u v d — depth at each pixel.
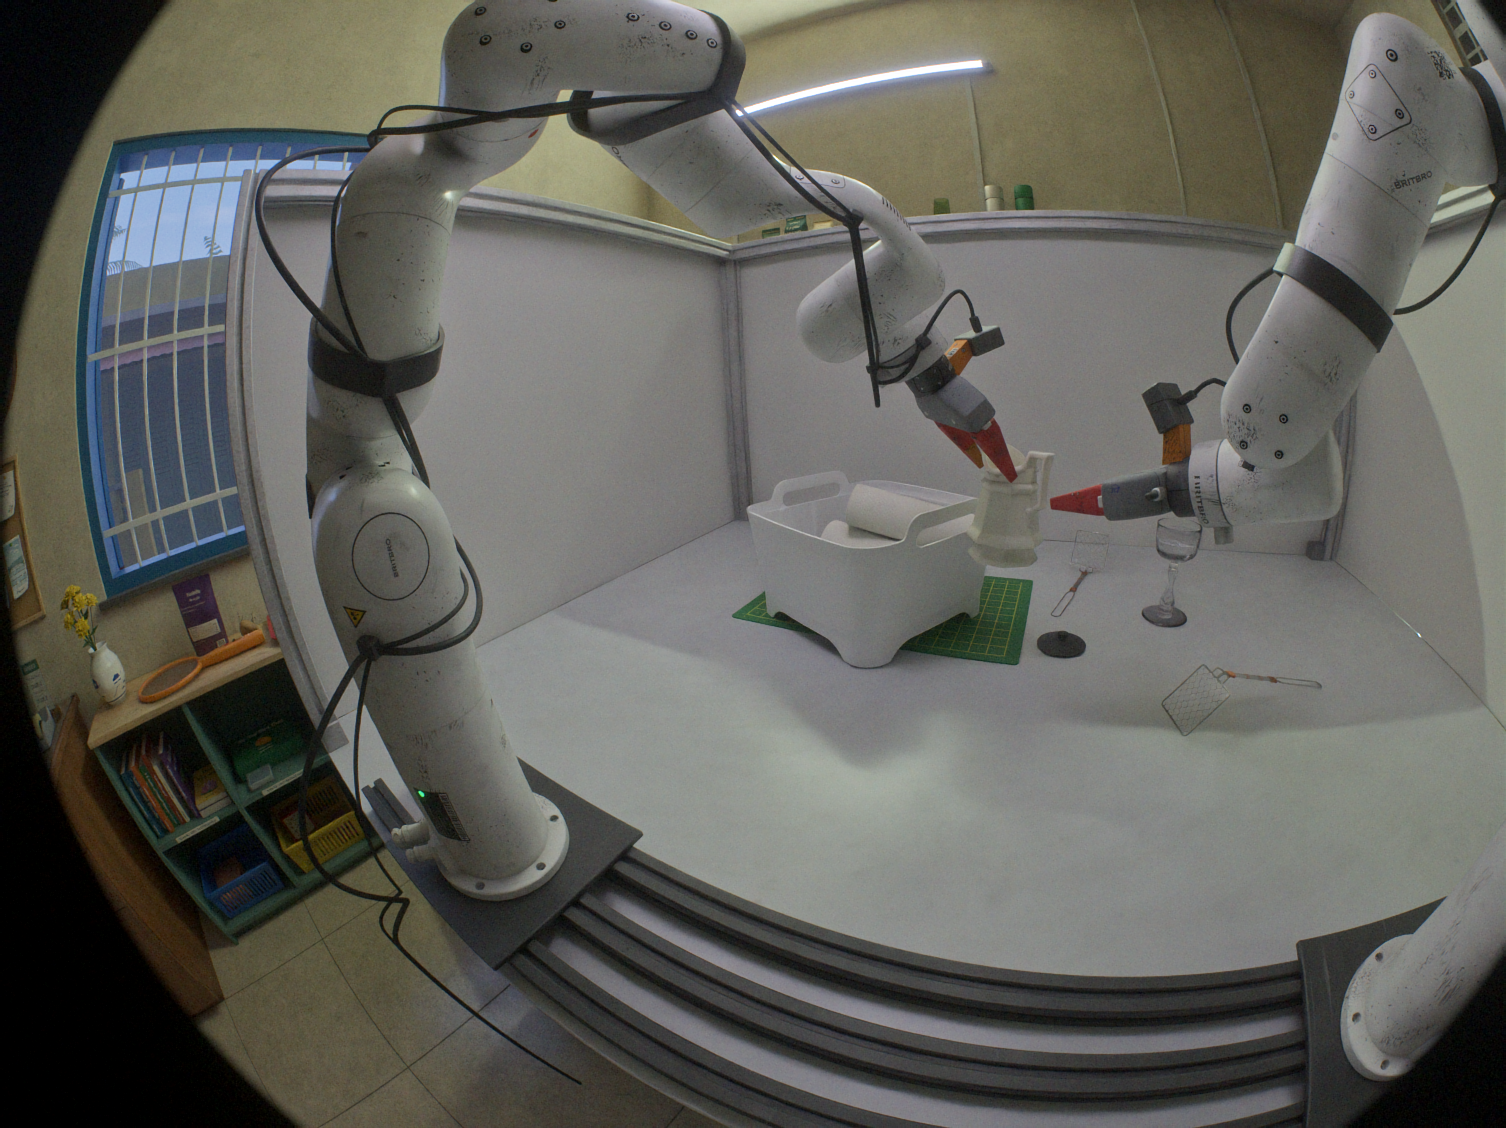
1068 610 0.765
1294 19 0.785
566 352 0.836
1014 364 1.050
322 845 0.745
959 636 0.717
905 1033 0.177
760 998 0.206
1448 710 0.254
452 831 0.238
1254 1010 0.114
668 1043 0.165
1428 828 0.148
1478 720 0.200
